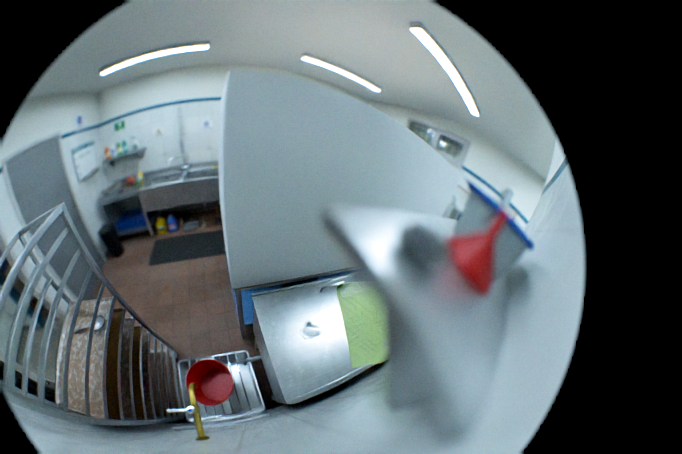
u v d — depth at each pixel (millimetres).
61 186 740
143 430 421
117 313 667
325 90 360
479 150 850
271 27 467
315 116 430
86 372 269
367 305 966
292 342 767
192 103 1631
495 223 110
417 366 96
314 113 421
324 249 957
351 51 672
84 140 889
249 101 349
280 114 404
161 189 1919
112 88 745
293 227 770
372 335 826
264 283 1009
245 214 644
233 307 1821
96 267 471
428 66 359
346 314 908
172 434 417
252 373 1093
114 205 2121
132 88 964
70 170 825
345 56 807
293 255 910
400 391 177
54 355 662
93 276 1522
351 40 488
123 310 673
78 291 1156
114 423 255
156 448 203
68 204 939
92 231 1526
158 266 2028
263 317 840
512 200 629
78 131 688
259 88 324
